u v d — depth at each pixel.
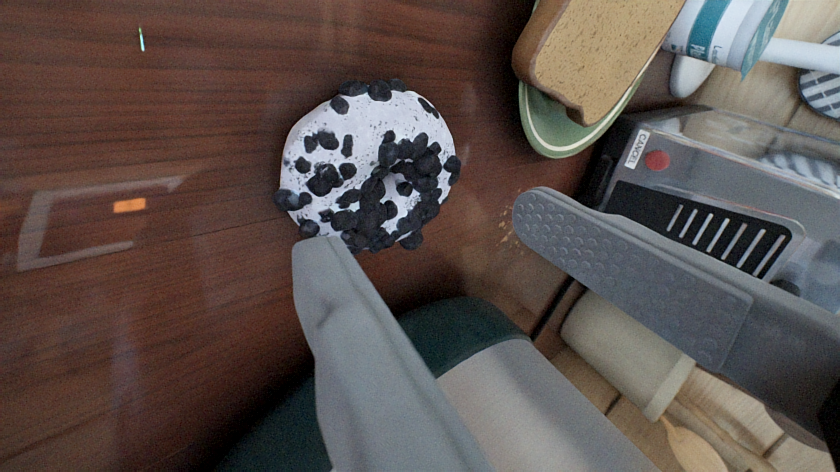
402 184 0.150
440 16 0.155
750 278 0.083
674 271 0.088
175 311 0.136
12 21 0.081
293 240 0.156
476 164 0.220
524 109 0.195
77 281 0.111
